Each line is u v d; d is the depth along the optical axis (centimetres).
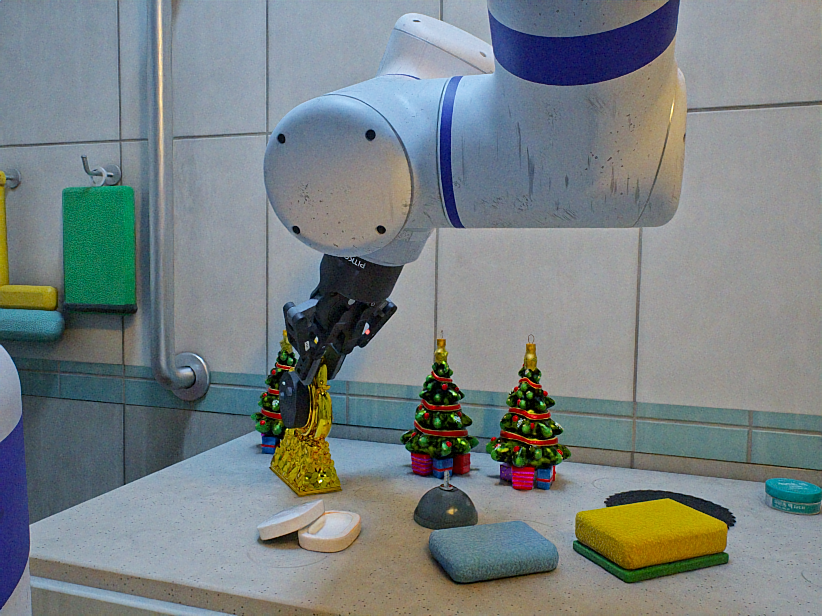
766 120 75.2
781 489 67.5
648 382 80.6
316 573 52.1
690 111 77.5
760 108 75.3
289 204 42.0
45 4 105.2
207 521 62.3
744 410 77.5
